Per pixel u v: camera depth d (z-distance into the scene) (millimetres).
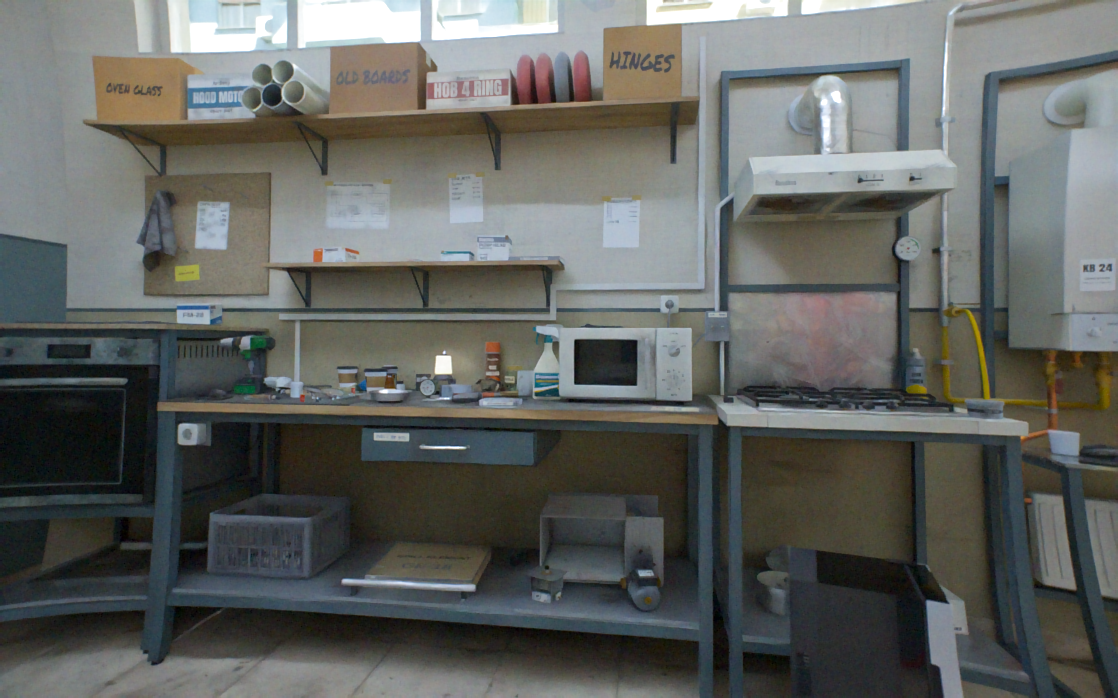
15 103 2806
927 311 2386
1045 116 2342
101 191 2930
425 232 2694
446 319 2651
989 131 2335
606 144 2586
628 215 2562
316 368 2752
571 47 2618
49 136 2904
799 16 2483
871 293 2395
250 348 2356
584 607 1982
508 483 2611
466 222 2668
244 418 2103
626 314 2555
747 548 2462
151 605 2201
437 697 1883
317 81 2786
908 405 1908
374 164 2736
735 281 2494
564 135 2613
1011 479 1741
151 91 2638
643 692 1916
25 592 2363
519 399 2055
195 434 2109
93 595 2262
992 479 2304
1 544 2770
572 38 2619
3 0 2840
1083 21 2349
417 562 2249
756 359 2451
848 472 2413
